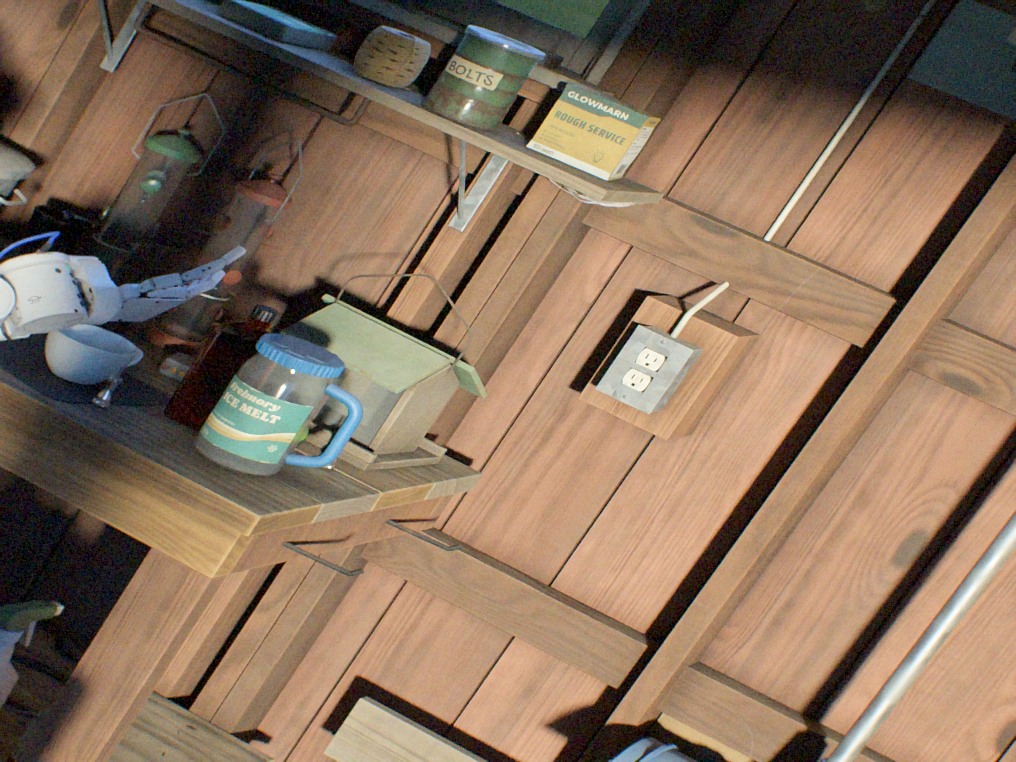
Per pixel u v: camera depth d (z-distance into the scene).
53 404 2.893
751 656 3.290
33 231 3.435
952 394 3.159
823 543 3.240
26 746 2.951
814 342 3.225
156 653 2.871
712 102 3.260
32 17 3.666
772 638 3.276
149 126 3.598
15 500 3.734
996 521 3.146
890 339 3.092
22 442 2.925
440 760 3.357
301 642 3.499
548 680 3.407
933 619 3.023
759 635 3.283
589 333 3.350
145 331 3.379
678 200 3.287
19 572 3.740
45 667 3.479
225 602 3.498
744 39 3.237
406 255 3.454
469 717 3.459
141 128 3.603
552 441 3.382
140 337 3.337
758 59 3.241
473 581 3.391
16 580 3.743
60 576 3.714
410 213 3.445
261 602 3.474
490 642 3.439
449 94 3.108
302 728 3.567
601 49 3.237
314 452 3.111
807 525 3.247
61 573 3.713
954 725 3.185
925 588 3.188
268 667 3.476
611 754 3.279
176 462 2.854
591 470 3.362
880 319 3.141
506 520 3.417
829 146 3.189
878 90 3.170
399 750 3.380
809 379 3.231
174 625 2.859
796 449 3.245
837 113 3.193
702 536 3.304
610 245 3.330
